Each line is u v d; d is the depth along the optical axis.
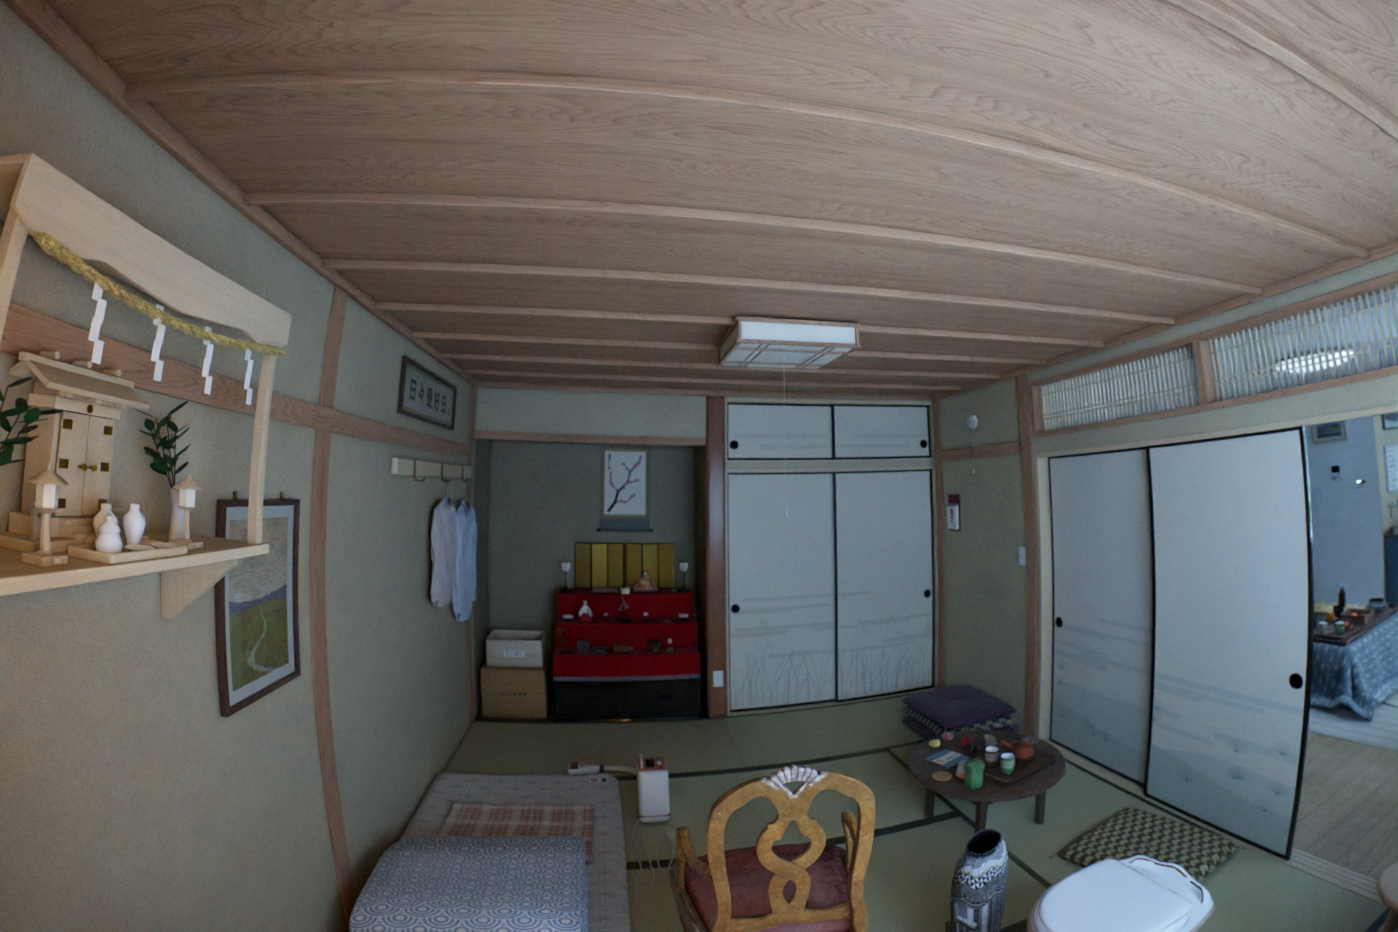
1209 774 1.944
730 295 2.166
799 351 2.555
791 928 1.226
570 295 2.126
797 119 1.091
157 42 0.651
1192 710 2.126
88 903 0.450
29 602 0.534
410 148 1.103
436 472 2.969
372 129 1.018
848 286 2.065
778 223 1.506
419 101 0.954
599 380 3.922
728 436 4.405
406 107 0.965
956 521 4.283
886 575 4.434
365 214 1.378
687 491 4.824
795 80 0.973
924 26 0.829
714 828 1.170
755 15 0.815
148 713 0.768
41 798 0.446
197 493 1.056
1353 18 0.642
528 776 2.657
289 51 0.760
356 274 1.805
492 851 1.689
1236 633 1.996
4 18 0.426
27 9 0.450
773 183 1.344
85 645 0.643
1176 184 1.256
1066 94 0.970
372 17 0.731
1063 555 3.255
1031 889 1.743
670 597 4.332
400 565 2.435
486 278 1.914
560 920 1.378
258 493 0.998
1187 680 2.193
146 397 0.891
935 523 4.580
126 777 0.654
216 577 0.933
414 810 2.170
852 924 1.214
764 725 3.721
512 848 1.733
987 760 2.320
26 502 0.542
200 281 0.790
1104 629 2.843
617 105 1.028
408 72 0.860
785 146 1.187
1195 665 2.169
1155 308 2.314
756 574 4.237
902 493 4.605
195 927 0.676
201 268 0.789
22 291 0.560
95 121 0.674
